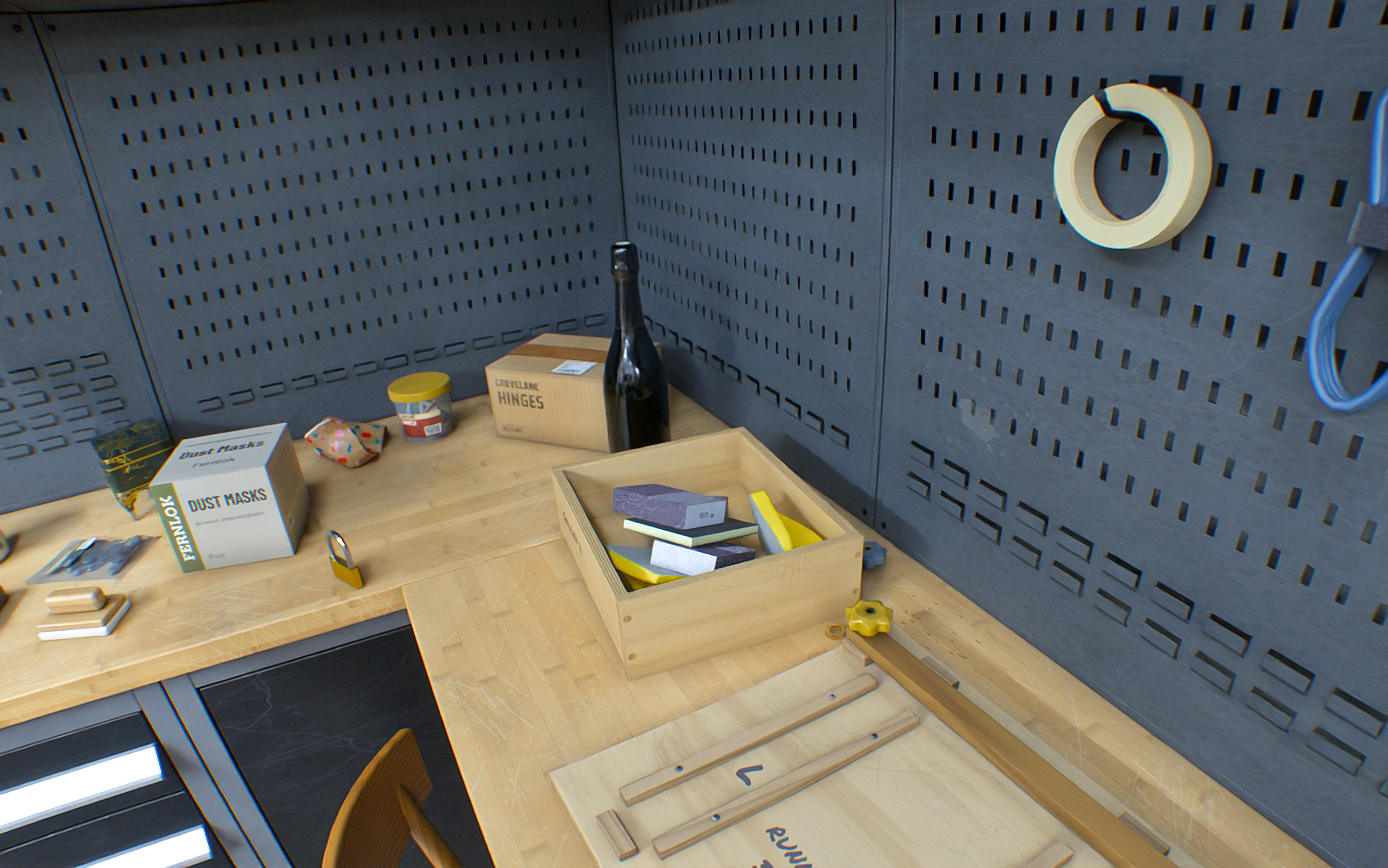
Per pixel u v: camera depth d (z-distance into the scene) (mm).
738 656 764
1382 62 368
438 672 753
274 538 930
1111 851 496
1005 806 565
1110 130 531
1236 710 552
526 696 722
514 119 1229
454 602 856
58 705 737
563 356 1204
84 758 784
